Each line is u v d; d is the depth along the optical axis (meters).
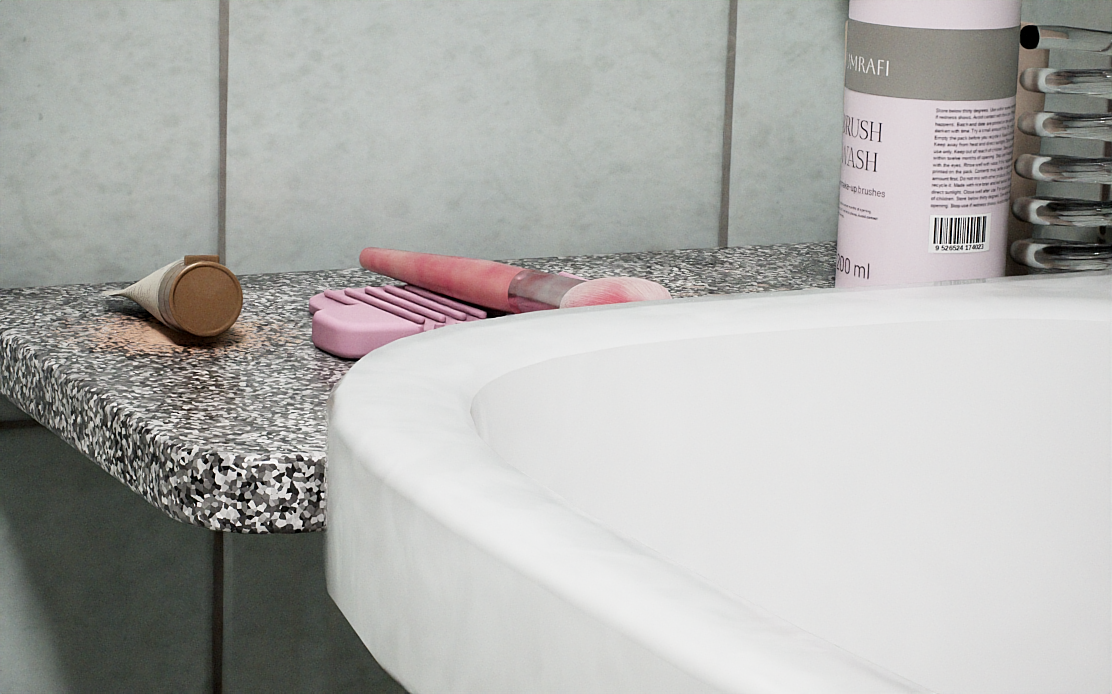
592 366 0.823
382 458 0.693
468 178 1.139
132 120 1.078
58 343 0.983
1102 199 1.145
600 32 1.152
